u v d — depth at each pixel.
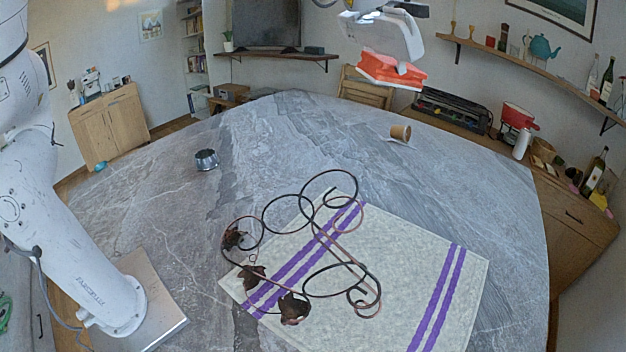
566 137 0.748
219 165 0.641
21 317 0.340
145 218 0.461
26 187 0.095
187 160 0.666
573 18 0.381
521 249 0.367
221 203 0.513
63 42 1.248
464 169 0.635
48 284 0.852
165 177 0.594
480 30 0.899
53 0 0.813
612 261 0.360
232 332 0.283
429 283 0.341
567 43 0.500
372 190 0.554
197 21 2.277
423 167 0.638
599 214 0.448
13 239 0.084
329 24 1.561
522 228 0.417
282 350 0.265
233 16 1.900
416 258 0.386
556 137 0.809
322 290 0.345
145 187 0.555
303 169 0.624
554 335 0.579
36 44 0.918
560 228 0.670
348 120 0.904
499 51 0.757
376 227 0.453
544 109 0.815
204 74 2.591
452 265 0.364
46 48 1.067
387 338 0.271
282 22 1.599
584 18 0.320
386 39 0.322
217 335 0.275
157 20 2.182
